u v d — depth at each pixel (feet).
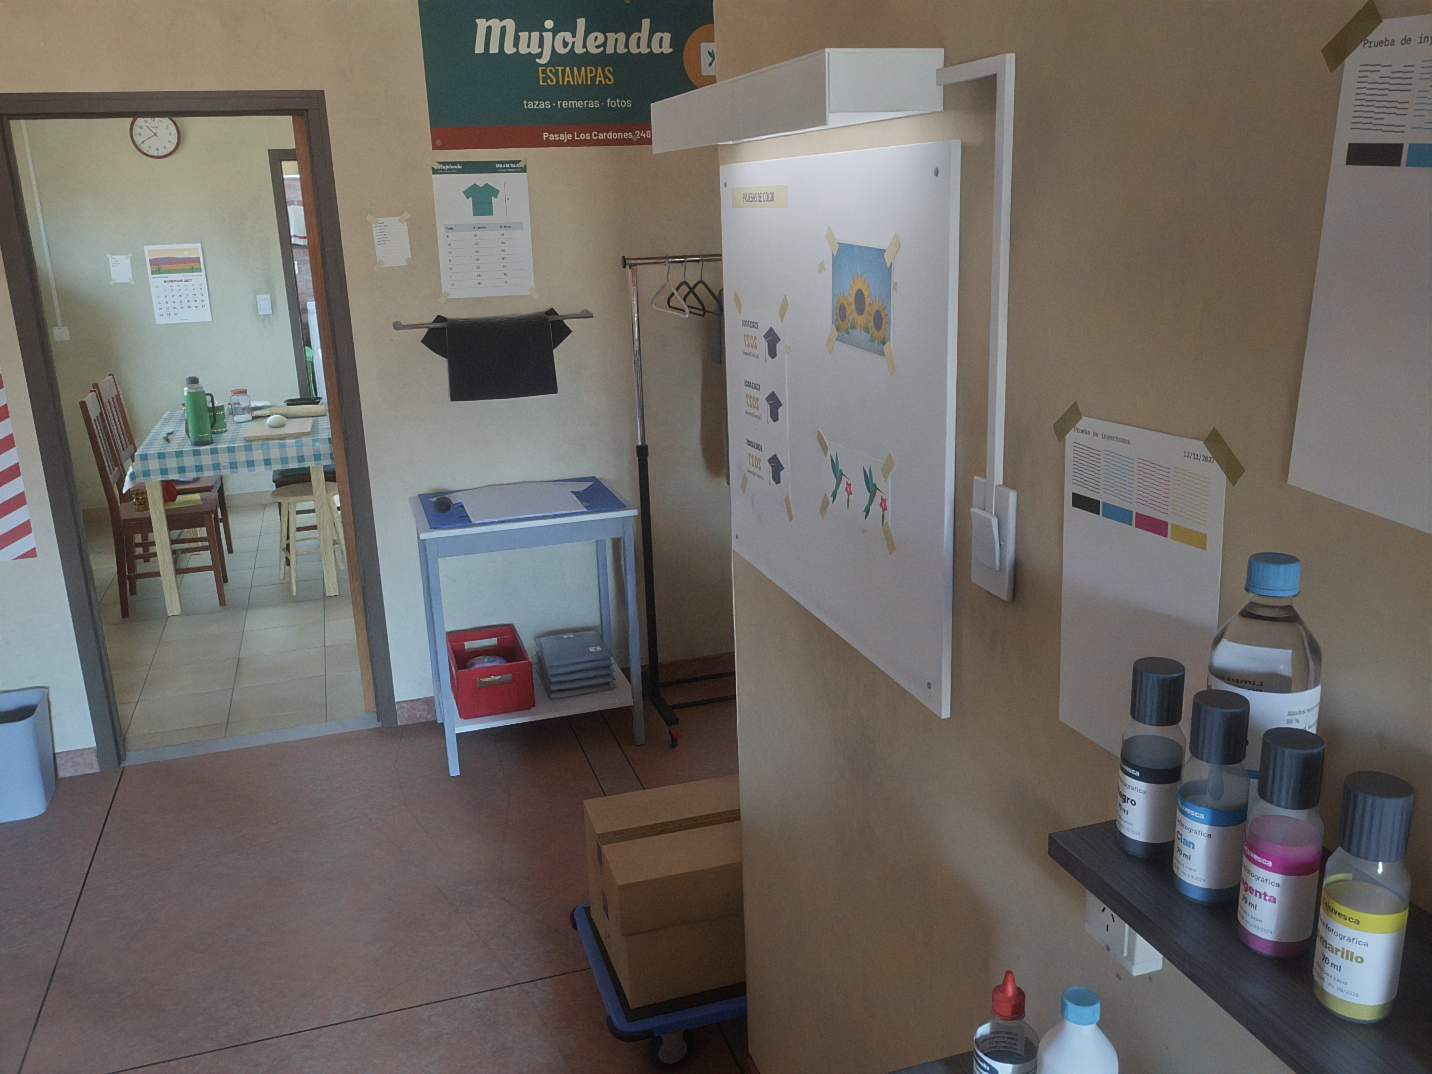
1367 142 2.465
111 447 18.233
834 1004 6.207
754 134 4.628
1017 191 3.722
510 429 13.360
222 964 9.514
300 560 20.416
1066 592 3.710
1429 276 2.363
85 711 12.739
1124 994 3.673
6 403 11.783
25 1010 9.047
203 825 11.687
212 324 23.371
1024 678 4.023
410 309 12.721
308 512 21.207
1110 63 3.224
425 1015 8.828
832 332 5.101
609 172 12.990
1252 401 2.868
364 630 13.864
